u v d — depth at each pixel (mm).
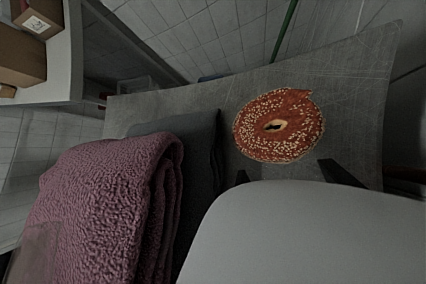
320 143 128
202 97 206
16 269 111
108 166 98
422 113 155
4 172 1329
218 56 945
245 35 783
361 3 294
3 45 690
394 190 174
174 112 236
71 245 91
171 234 114
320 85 133
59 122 1518
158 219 100
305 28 752
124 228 85
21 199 1406
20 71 710
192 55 966
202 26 756
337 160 123
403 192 166
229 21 718
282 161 116
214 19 716
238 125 134
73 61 661
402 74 180
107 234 84
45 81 769
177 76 1267
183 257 126
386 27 122
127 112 310
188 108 219
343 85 127
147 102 277
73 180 100
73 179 101
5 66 685
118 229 85
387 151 181
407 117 166
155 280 104
